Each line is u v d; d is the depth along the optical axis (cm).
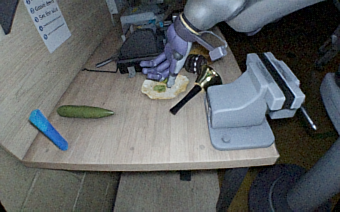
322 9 318.3
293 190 76.4
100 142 39.3
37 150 39.8
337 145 48.9
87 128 43.1
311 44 214.9
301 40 225.4
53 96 51.4
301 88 157.9
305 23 267.1
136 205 82.8
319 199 59.2
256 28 28.4
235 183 45.7
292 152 114.2
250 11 25.4
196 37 31.2
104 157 36.2
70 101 52.5
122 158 35.4
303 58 193.4
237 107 31.6
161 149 35.7
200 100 44.7
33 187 42.0
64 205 52.8
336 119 43.8
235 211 94.4
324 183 54.3
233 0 25.5
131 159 35.0
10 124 35.9
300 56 197.1
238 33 262.5
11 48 36.8
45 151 39.3
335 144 50.7
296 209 74.3
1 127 33.3
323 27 251.2
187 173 86.6
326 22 266.0
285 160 111.1
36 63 45.1
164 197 84.1
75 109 43.7
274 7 22.5
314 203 62.6
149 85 51.6
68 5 59.8
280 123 133.5
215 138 34.3
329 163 51.7
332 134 117.0
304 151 112.8
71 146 39.5
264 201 91.4
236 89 34.6
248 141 32.6
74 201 58.8
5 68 35.2
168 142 36.7
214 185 85.0
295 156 111.6
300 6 20.6
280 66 30.6
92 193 70.3
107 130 41.7
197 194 83.0
